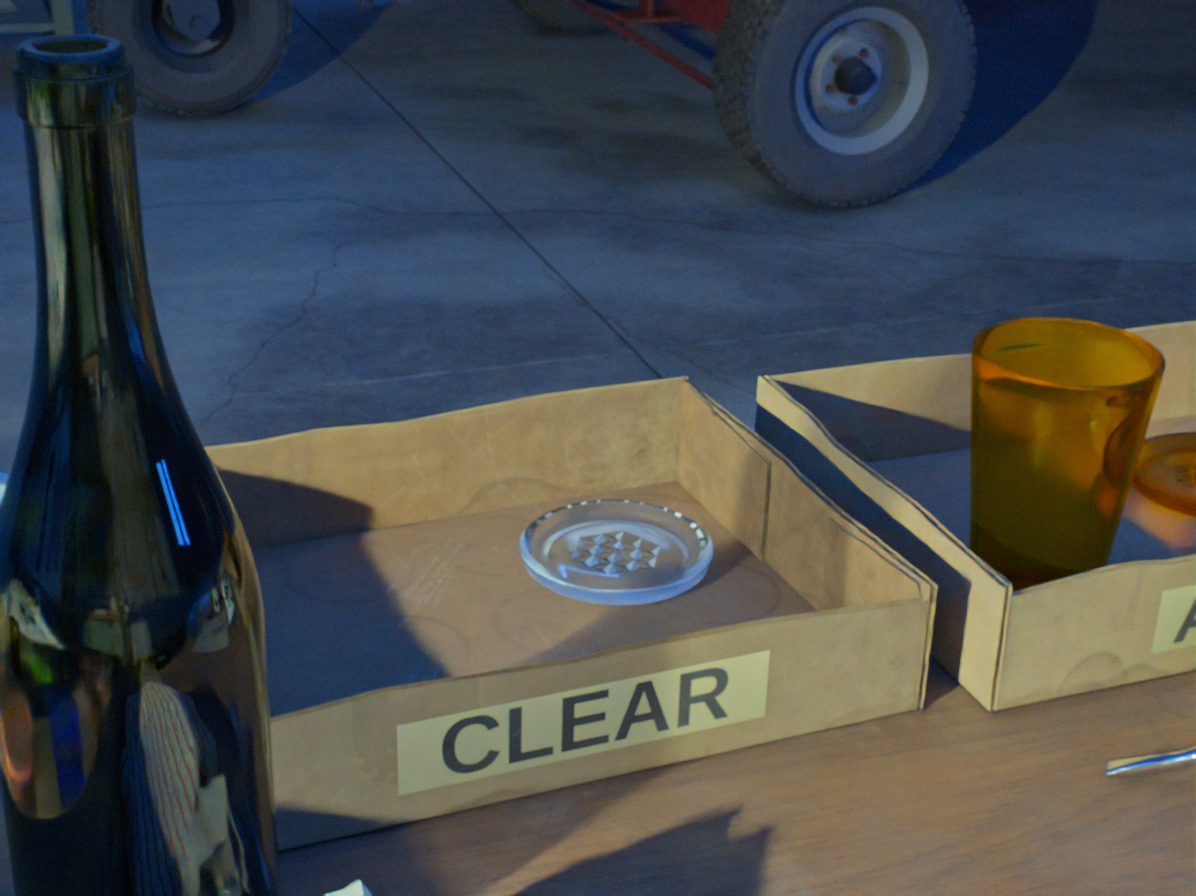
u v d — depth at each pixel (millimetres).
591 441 929
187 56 4281
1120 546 908
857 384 960
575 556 883
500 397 2924
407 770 684
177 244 3522
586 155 4131
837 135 3794
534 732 699
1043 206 3895
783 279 3448
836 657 746
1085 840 702
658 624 828
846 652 747
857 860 687
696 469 934
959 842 698
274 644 803
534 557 880
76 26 5093
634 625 826
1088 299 3401
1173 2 5822
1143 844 701
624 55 4981
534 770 710
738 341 3166
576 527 909
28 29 4405
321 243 3552
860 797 722
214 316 3197
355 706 666
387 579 857
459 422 894
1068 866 687
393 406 2881
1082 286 3462
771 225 3729
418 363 3038
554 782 716
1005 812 716
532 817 705
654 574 869
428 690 675
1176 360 1032
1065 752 754
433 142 4187
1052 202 3922
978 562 775
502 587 854
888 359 3113
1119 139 4379
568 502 932
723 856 687
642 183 3957
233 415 2834
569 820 704
